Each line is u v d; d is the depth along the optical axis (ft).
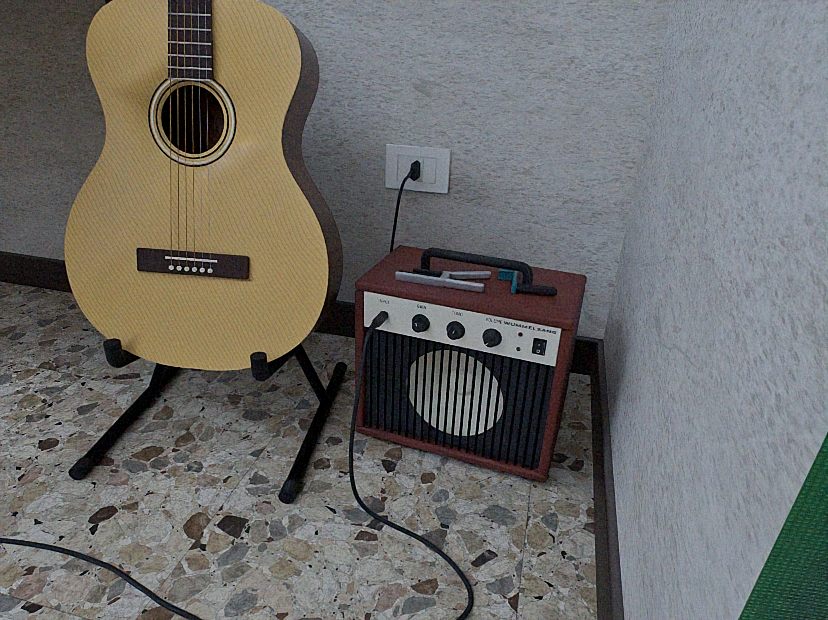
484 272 2.750
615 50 2.983
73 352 3.735
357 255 3.821
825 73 0.986
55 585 2.223
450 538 2.498
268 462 2.882
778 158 1.144
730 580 1.077
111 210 2.617
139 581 2.253
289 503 2.636
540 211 3.411
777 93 1.201
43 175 4.177
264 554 2.388
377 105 3.393
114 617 2.115
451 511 2.637
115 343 2.625
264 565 2.340
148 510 2.575
